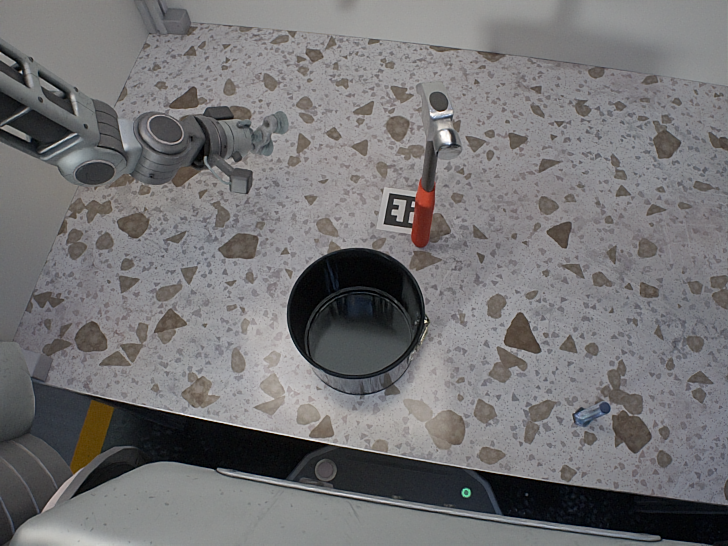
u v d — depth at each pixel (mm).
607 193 883
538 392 758
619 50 949
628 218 863
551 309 806
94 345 810
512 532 218
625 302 806
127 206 907
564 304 809
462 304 815
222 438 1456
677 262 829
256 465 1425
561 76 987
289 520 215
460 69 1001
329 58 1023
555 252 844
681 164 901
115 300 838
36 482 281
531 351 782
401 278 722
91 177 583
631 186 887
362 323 808
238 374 785
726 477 698
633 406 743
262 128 763
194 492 224
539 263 837
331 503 226
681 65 949
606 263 833
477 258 845
